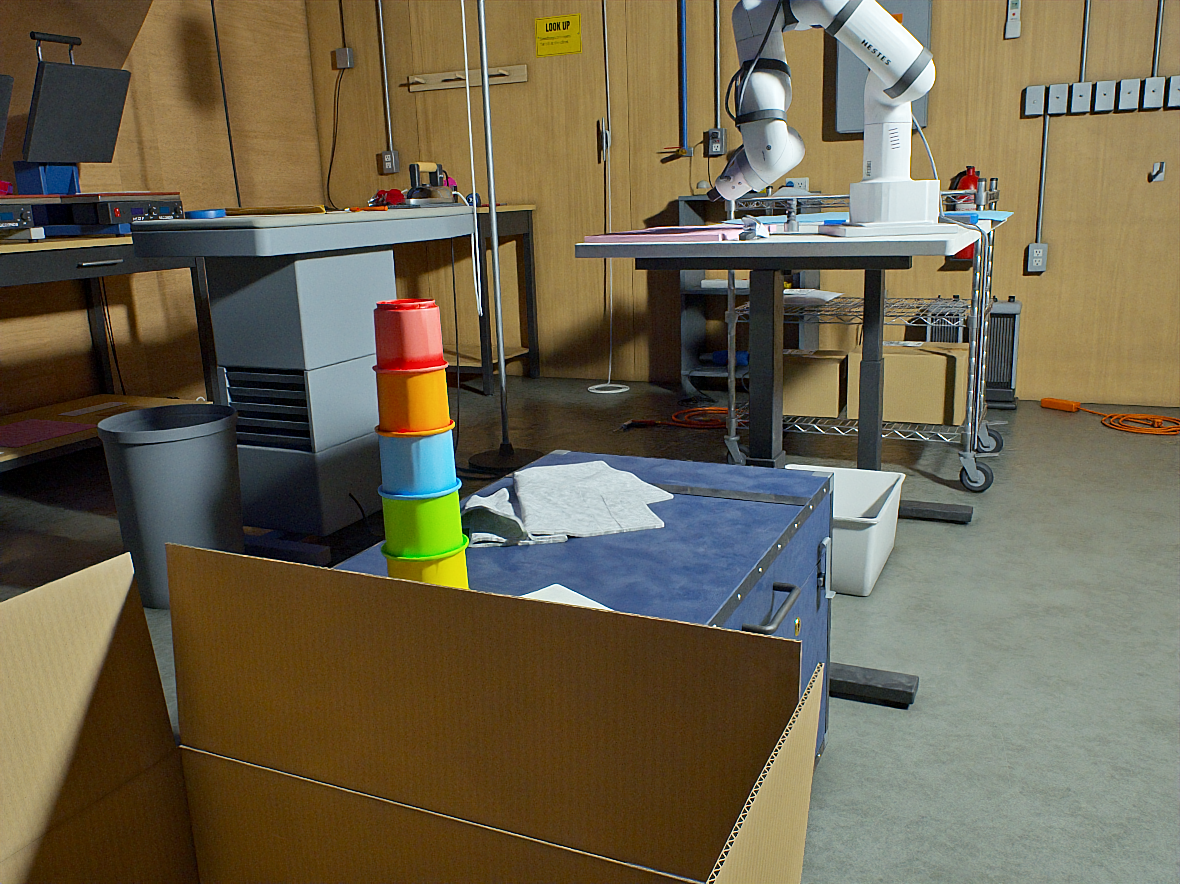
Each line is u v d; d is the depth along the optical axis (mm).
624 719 755
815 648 1595
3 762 813
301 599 871
